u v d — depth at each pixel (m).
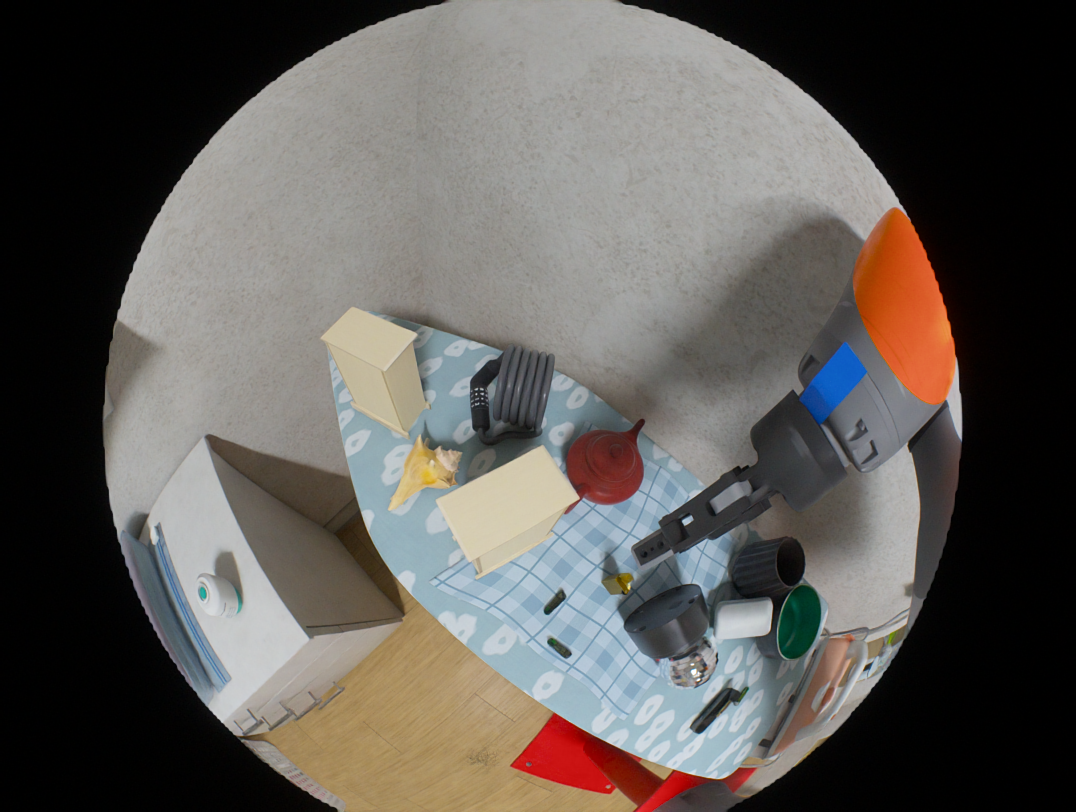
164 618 0.187
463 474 0.436
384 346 0.333
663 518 0.200
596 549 0.411
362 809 0.430
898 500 0.248
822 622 0.370
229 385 0.465
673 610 0.311
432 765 0.739
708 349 0.396
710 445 0.494
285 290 0.467
